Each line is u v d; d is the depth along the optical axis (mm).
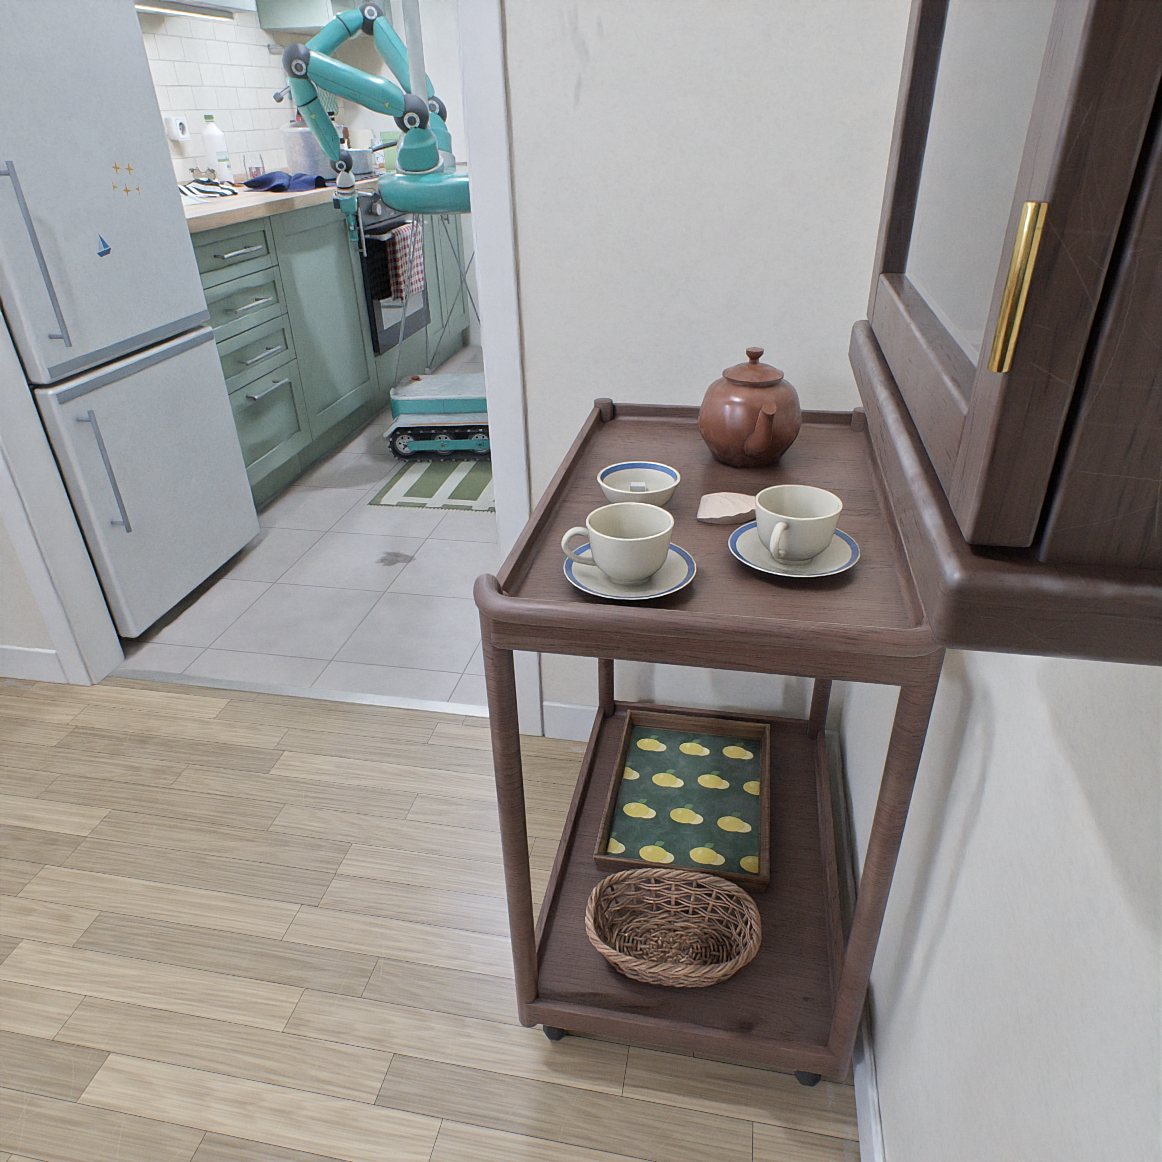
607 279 1274
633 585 846
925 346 319
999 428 222
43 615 1852
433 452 3159
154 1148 1069
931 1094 791
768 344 1275
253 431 2619
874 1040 1064
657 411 1297
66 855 1497
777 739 1528
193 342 2158
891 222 439
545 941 1169
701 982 1092
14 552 1793
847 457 1148
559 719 1708
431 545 2525
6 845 1522
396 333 3534
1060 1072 515
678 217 1212
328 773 1665
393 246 3365
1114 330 205
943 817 822
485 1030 1193
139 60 1904
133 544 2001
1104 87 183
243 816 1569
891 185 433
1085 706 519
